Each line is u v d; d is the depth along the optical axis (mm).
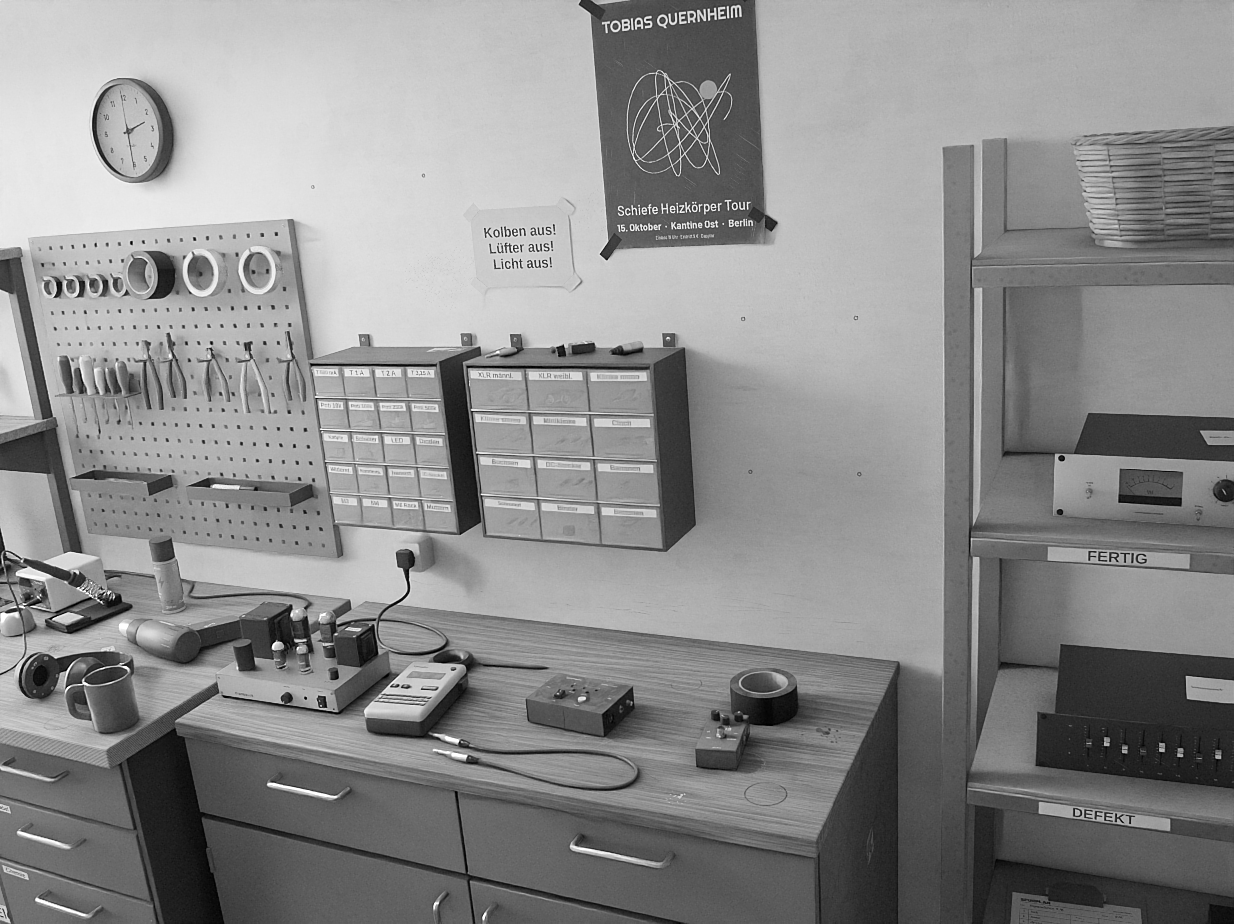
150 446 2671
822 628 2109
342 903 2001
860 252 1889
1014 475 1739
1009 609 1952
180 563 2772
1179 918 1876
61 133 2547
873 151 1835
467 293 2223
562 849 1753
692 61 1913
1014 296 1808
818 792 1662
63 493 2837
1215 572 1400
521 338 2198
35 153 2597
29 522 2972
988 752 1691
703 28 1890
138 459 2701
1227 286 1677
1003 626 1965
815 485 2036
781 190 1914
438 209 2197
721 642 2187
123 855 2095
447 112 2131
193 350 2531
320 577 2591
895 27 1768
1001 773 1633
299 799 1970
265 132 2314
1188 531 1452
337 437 2260
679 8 1897
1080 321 1777
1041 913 1917
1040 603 1927
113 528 2806
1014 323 1819
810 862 1573
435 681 2008
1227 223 1360
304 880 2026
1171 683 1665
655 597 2239
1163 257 1329
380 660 2128
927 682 2052
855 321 1925
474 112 2108
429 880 1893
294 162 2305
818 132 1862
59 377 2737
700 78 1916
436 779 1807
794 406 2012
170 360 2539
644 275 2060
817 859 1584
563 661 2159
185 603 2605
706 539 2157
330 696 2007
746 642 2183
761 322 1994
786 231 1930
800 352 1980
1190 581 1815
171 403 2604
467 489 2221
